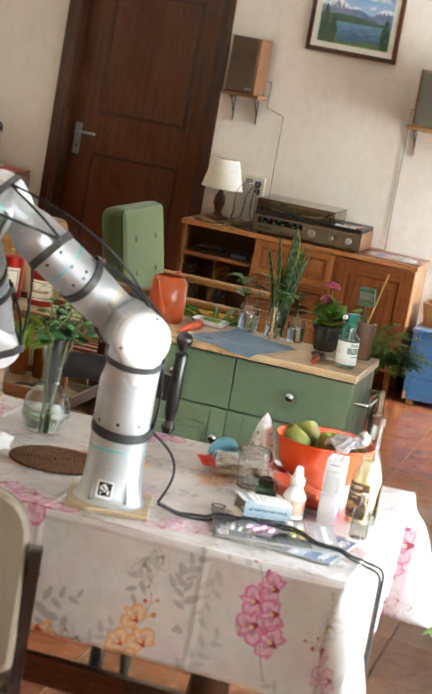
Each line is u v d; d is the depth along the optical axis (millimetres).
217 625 3793
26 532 3619
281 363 5805
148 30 10426
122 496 3907
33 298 6301
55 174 10518
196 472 4378
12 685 3693
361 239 9675
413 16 9877
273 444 4535
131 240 8129
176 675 5178
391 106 9969
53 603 3878
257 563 3749
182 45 10385
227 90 9989
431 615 4580
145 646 3834
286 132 10138
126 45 10471
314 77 10058
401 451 8558
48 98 10472
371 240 9997
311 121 10094
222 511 4032
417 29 9880
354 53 9961
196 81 10390
